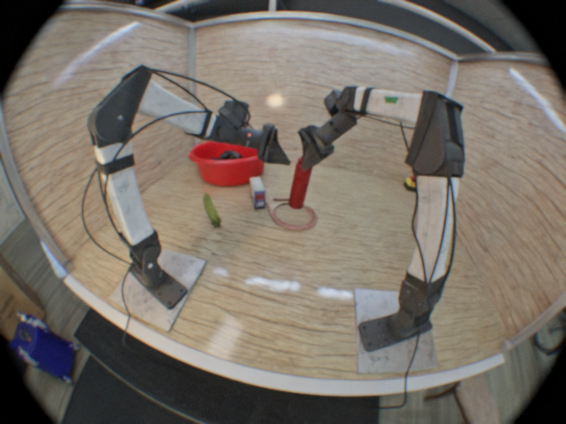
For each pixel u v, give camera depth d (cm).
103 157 20.2
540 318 14.6
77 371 48.3
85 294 32.7
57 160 30.4
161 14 42.1
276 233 59.9
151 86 21.9
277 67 78.6
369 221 68.4
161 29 49.2
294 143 102.8
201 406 60.7
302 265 50.4
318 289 44.6
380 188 92.5
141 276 34.4
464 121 58.4
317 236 60.0
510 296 29.8
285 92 86.2
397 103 26.3
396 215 73.3
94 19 18.9
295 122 95.4
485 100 42.0
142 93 20.5
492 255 42.1
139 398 54.0
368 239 60.3
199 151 86.7
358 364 29.1
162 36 52.1
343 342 33.8
